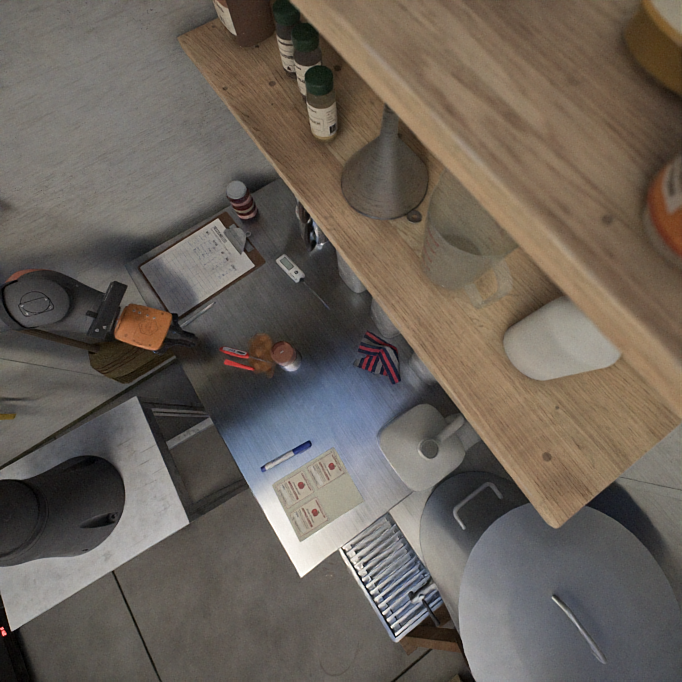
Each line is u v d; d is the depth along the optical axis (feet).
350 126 2.006
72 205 2.768
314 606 5.116
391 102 0.706
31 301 2.239
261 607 5.122
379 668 4.901
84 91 2.212
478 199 0.652
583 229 0.555
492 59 0.658
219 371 3.139
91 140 2.465
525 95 0.632
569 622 1.904
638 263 0.538
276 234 3.518
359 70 0.736
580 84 0.638
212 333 3.238
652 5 0.574
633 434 1.520
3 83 1.966
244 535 5.387
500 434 1.527
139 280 3.398
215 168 3.271
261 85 2.101
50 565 2.858
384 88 0.699
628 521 2.608
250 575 5.237
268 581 5.212
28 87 2.041
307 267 3.412
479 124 0.616
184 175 3.138
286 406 3.045
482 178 0.610
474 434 2.959
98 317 2.314
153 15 2.103
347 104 2.051
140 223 3.287
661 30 0.577
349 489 2.849
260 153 3.434
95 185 2.744
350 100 2.060
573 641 1.882
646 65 0.616
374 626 5.039
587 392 1.572
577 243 0.548
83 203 2.806
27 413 4.769
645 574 1.984
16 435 5.064
